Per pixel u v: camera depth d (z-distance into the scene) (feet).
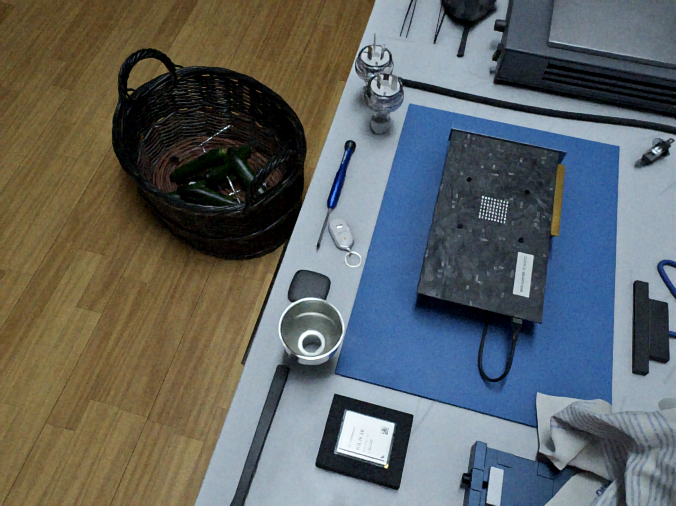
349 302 1.868
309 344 1.794
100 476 3.944
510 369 1.760
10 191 5.073
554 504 1.539
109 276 4.689
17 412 4.142
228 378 4.296
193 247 4.810
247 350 2.194
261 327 1.818
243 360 2.175
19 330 4.445
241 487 1.543
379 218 2.019
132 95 4.644
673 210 2.077
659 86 2.209
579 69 2.233
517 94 2.341
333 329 1.718
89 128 5.446
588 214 2.048
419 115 2.261
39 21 6.142
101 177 5.172
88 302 4.572
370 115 2.268
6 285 4.628
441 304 1.861
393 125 2.245
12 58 5.865
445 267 1.801
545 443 1.631
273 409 1.666
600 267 1.943
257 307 4.584
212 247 4.711
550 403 1.704
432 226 1.874
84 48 5.965
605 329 1.833
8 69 5.790
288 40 6.105
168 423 4.126
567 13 2.278
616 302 1.891
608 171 2.145
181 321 4.511
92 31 6.092
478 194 1.942
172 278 4.693
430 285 1.768
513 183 1.968
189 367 4.330
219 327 4.493
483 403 1.706
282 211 4.551
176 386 4.258
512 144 2.053
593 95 2.294
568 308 1.866
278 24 6.223
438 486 1.600
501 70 2.301
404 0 2.611
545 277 1.792
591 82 2.252
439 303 1.863
